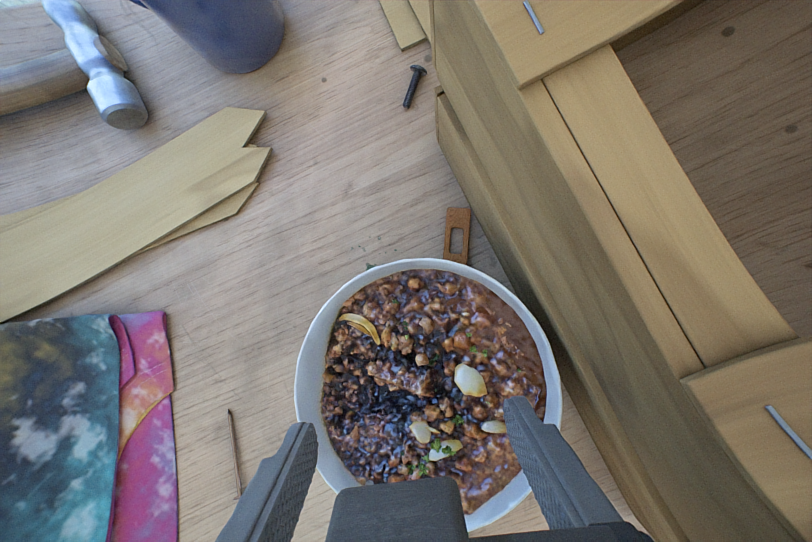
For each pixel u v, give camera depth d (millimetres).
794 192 303
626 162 123
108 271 347
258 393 328
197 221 338
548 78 127
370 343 275
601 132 125
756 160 306
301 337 328
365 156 333
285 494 171
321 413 282
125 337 331
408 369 269
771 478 111
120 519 328
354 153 334
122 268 346
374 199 330
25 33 366
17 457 332
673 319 119
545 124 127
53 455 330
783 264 300
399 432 268
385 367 269
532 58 124
